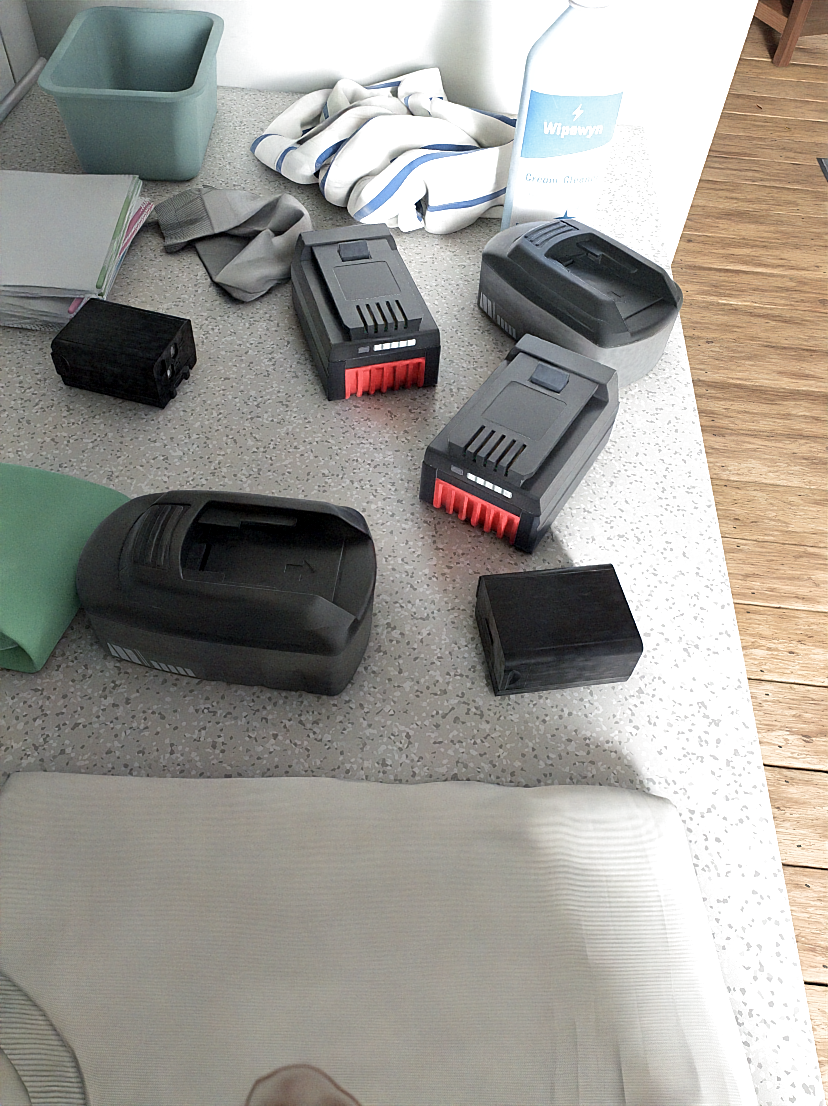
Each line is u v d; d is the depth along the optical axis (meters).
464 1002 0.358
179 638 0.428
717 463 1.887
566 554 0.532
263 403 0.605
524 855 0.390
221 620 0.418
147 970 0.360
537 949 0.373
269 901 0.378
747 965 0.386
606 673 0.459
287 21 0.869
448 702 0.462
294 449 0.578
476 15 0.850
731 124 2.958
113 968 0.360
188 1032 0.346
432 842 0.389
